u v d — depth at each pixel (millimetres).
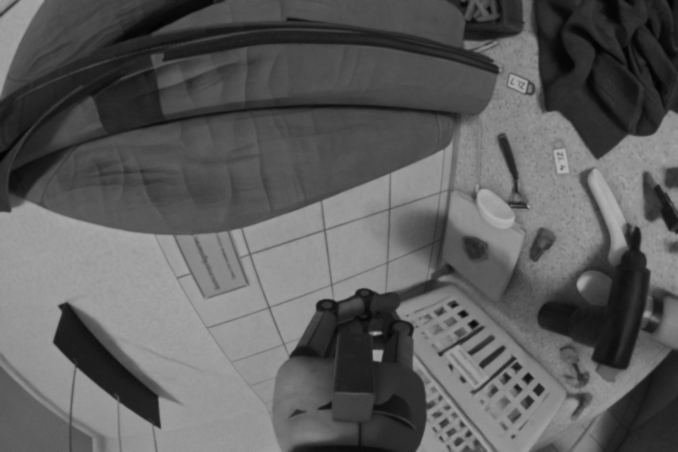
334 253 568
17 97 110
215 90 207
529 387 396
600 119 236
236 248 459
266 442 667
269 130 280
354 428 86
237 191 296
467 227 566
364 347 98
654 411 262
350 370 87
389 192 554
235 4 196
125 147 233
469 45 409
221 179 290
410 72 250
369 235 587
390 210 579
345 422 88
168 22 228
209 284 468
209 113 258
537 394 411
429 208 633
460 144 536
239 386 665
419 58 238
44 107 135
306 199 334
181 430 662
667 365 360
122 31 162
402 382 111
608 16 144
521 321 487
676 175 137
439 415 707
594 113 242
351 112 324
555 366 398
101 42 155
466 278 640
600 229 286
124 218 229
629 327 171
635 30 111
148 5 156
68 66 128
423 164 558
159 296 431
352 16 239
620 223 233
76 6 99
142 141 231
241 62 192
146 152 246
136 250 373
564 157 320
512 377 427
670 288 160
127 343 438
